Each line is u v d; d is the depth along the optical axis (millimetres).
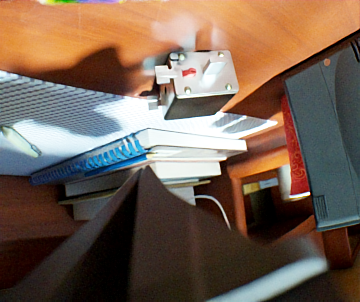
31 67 166
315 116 210
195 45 178
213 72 178
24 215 512
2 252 444
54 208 568
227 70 184
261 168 490
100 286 54
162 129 344
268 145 496
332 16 169
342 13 167
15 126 254
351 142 182
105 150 372
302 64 232
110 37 154
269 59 216
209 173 509
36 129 271
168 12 143
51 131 284
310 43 201
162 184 79
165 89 200
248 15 156
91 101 227
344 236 976
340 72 196
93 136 326
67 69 177
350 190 176
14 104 206
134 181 96
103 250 62
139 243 51
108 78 200
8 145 313
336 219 180
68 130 290
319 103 209
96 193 498
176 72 176
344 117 189
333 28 184
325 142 200
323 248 995
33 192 548
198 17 151
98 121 277
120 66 187
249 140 527
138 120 295
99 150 381
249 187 914
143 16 142
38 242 508
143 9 137
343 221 176
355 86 184
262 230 1067
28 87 185
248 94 285
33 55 155
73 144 348
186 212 55
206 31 165
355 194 172
